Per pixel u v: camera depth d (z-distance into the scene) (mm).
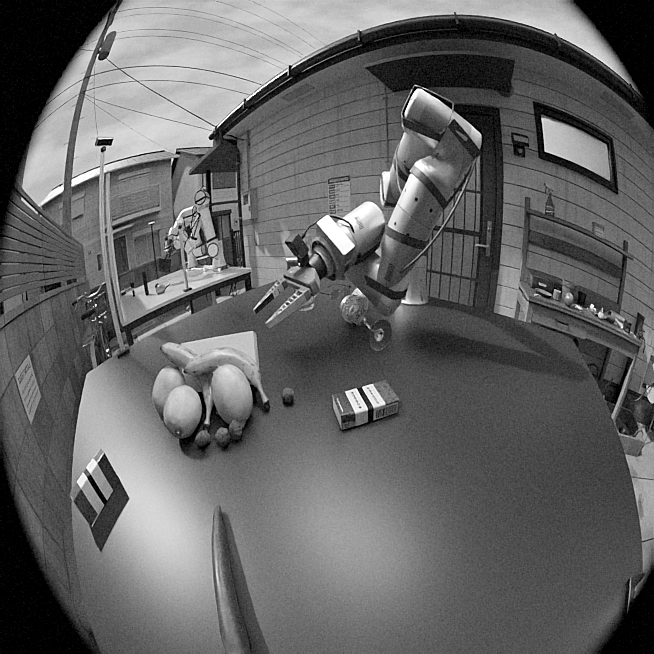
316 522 237
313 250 511
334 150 2142
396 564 190
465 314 784
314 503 258
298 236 452
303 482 284
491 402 389
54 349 610
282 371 511
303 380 482
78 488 118
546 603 89
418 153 478
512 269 1571
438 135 365
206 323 786
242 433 353
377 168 1975
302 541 216
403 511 243
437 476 279
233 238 5576
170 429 291
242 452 320
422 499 254
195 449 311
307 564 193
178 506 221
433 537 209
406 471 293
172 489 240
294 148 2398
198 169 3461
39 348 363
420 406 402
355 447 334
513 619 98
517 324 707
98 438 263
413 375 484
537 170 1146
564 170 969
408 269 547
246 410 355
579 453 230
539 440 287
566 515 162
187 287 1337
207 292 1469
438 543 202
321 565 193
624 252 665
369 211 533
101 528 130
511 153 1236
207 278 1638
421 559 190
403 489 270
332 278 558
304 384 470
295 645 118
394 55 1271
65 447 485
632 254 654
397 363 527
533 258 1422
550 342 579
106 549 112
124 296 1739
